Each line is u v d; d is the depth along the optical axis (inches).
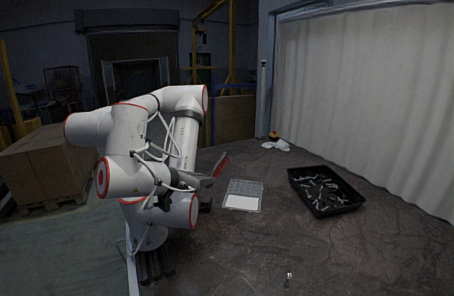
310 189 36.93
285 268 21.04
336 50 40.70
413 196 29.35
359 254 21.59
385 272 18.19
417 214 26.77
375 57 32.50
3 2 114.50
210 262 22.12
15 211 54.92
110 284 38.20
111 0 179.24
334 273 19.55
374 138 36.96
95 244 49.36
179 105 25.28
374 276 18.06
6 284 28.67
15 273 32.58
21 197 51.92
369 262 20.10
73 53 180.71
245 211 31.62
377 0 27.12
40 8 141.17
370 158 38.52
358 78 37.32
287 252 23.38
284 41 55.71
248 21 275.55
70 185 61.68
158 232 22.66
